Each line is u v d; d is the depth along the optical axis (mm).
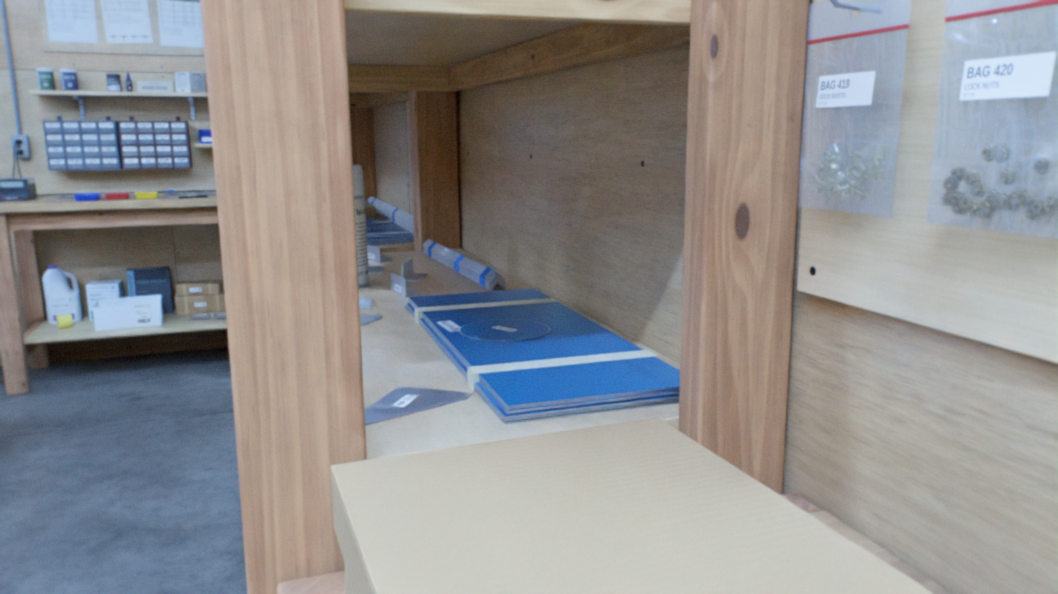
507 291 1234
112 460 3133
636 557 388
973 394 545
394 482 472
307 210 563
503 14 622
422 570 378
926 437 585
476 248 1715
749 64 654
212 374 4235
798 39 665
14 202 3855
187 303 4470
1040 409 499
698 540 403
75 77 4193
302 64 546
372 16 983
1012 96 456
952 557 572
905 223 571
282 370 577
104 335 4059
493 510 437
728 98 654
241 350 565
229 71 532
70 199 4021
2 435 3408
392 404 774
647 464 495
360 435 604
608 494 455
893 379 611
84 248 4438
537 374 810
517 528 417
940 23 532
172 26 4378
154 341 4635
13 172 4171
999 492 531
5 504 2775
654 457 506
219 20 525
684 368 717
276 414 581
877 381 627
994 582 540
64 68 4264
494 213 1572
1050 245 470
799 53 667
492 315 1073
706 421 702
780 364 716
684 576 371
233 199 546
